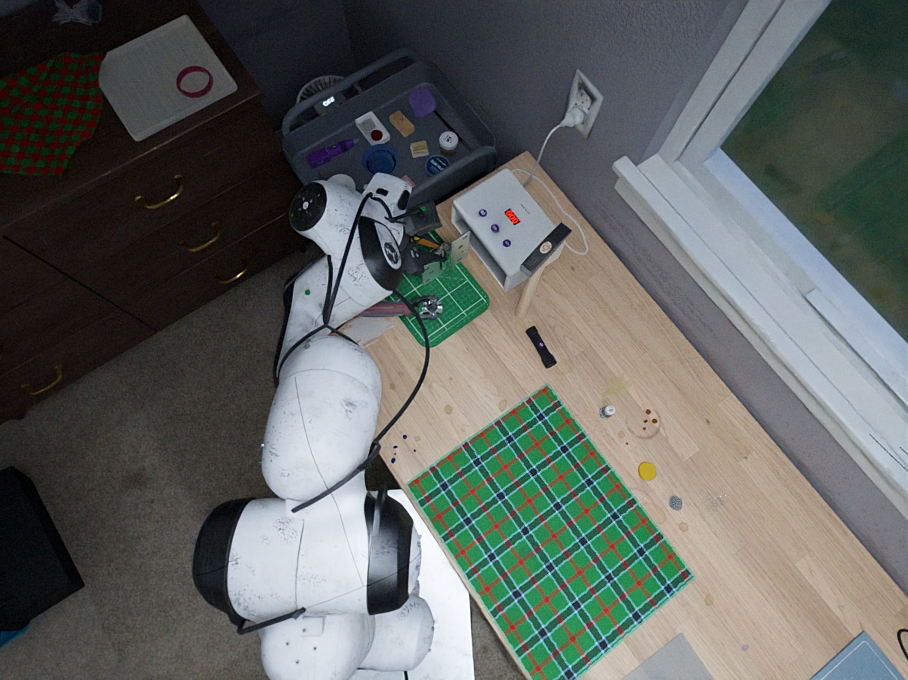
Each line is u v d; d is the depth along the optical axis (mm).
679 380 1135
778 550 1049
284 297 806
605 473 1081
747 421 1115
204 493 1786
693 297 1077
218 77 1238
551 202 1242
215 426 1844
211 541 527
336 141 1395
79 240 1289
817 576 1038
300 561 518
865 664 997
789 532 1059
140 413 1851
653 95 868
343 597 523
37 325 1435
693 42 754
